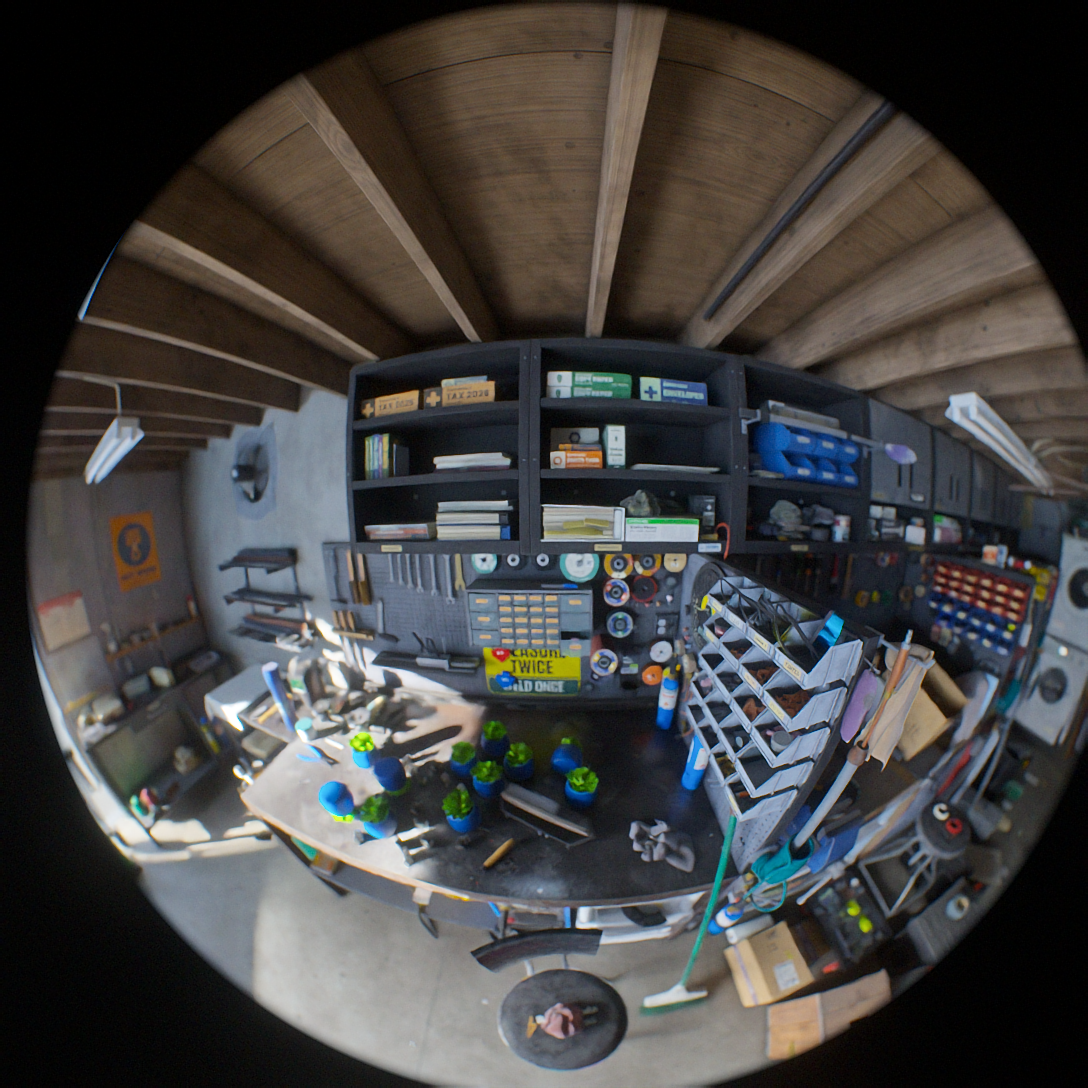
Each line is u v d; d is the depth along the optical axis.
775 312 0.764
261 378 0.852
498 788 0.868
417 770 0.942
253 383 0.813
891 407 0.852
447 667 1.291
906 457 0.804
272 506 1.250
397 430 1.082
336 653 1.416
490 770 0.887
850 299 0.498
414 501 1.236
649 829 0.707
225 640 1.436
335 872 0.651
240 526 1.269
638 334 1.119
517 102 0.151
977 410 0.384
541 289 0.806
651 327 1.047
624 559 1.168
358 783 0.802
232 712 0.923
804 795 0.427
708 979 0.417
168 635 1.031
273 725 0.973
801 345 0.792
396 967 0.414
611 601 1.236
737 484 0.933
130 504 0.698
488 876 0.562
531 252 0.614
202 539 1.279
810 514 1.088
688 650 1.212
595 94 0.139
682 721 1.153
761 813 0.447
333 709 1.129
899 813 0.622
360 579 1.310
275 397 0.974
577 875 0.586
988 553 0.683
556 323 1.045
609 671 1.193
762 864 0.437
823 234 0.256
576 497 1.239
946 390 0.586
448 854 0.614
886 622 1.390
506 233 0.526
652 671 1.343
